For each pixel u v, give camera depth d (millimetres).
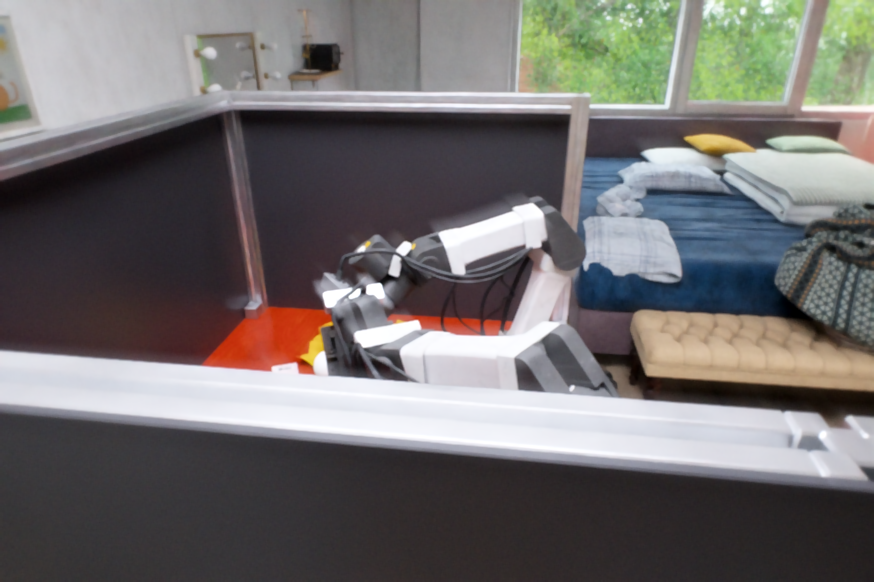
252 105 1386
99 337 1039
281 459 238
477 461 223
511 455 221
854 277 2067
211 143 1384
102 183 1025
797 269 2135
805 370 2161
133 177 1107
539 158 1382
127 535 274
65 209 943
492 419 252
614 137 4367
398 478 233
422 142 1406
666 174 3501
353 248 1557
